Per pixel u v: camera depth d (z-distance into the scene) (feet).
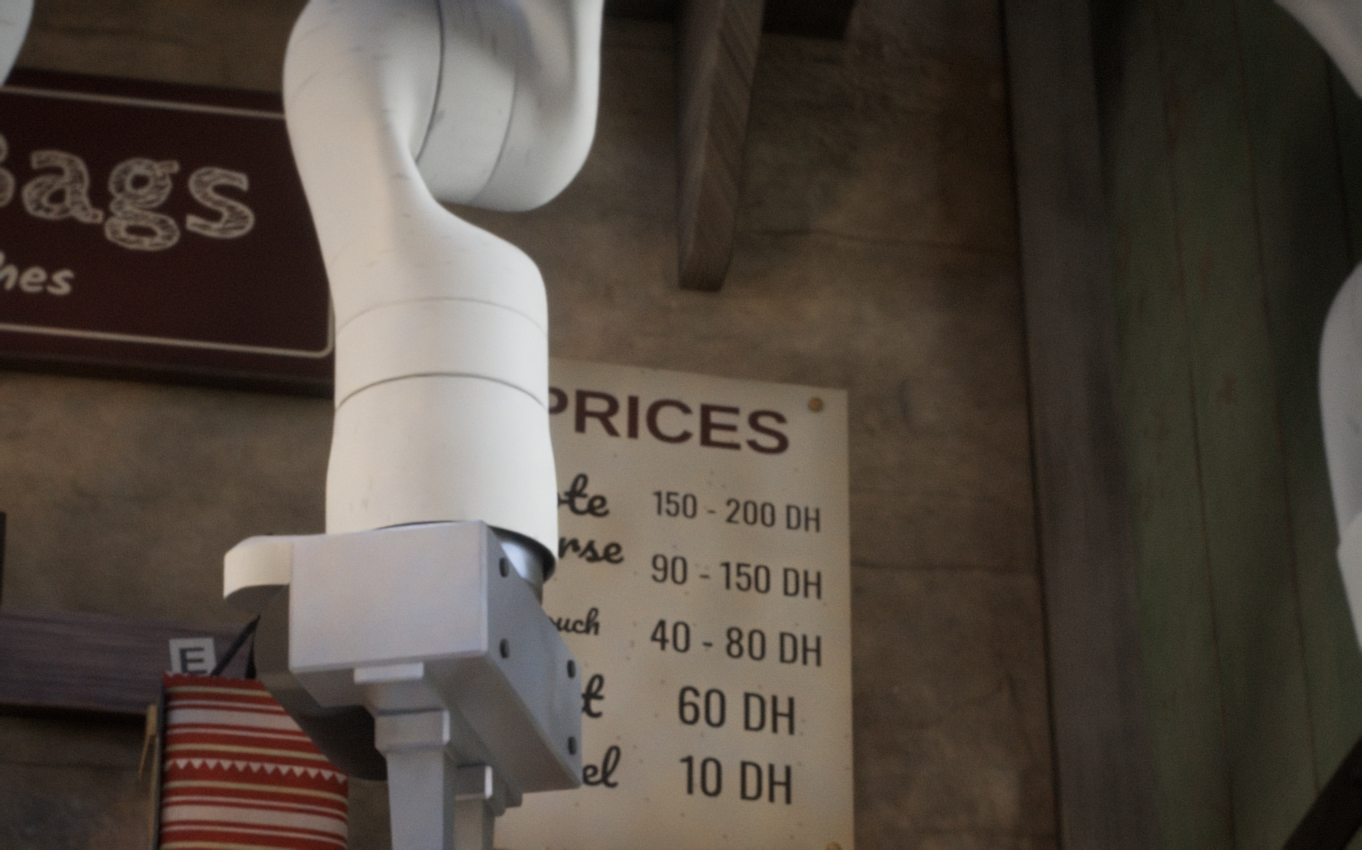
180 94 6.387
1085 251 6.564
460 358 4.136
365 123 4.202
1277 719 5.429
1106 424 6.407
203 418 6.192
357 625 3.937
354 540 3.968
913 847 6.023
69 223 6.236
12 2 4.863
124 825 5.836
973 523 6.327
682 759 6.021
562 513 6.192
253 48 6.543
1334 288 5.306
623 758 6.006
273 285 6.244
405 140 4.213
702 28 6.379
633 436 6.280
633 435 6.281
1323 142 5.394
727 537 6.221
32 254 6.197
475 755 4.135
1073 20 6.792
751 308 6.464
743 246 6.530
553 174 4.333
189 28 6.540
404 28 4.234
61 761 5.860
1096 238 6.581
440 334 4.142
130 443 6.147
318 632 3.945
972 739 6.125
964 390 6.456
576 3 4.208
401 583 3.940
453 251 4.178
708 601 6.160
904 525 6.305
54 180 6.269
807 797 6.026
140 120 6.350
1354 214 5.244
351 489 4.121
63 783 5.845
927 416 6.419
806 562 6.223
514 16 4.309
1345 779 5.107
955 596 6.258
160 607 6.021
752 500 6.261
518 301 4.195
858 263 6.549
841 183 6.626
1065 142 6.665
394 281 4.174
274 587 4.256
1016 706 6.172
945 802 6.059
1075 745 6.115
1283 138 5.573
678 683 6.083
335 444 4.181
